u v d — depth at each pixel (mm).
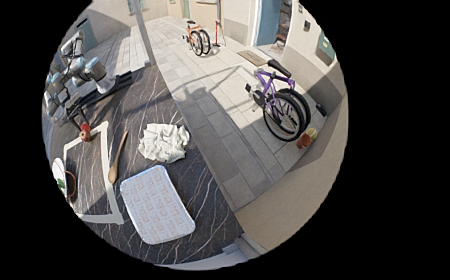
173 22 4481
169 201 283
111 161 396
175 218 253
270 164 1001
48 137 1426
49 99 369
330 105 1067
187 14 4316
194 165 376
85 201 281
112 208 287
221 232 244
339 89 787
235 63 1993
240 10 1901
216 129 1291
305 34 1003
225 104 1467
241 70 1862
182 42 2749
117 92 634
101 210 274
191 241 232
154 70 714
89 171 366
